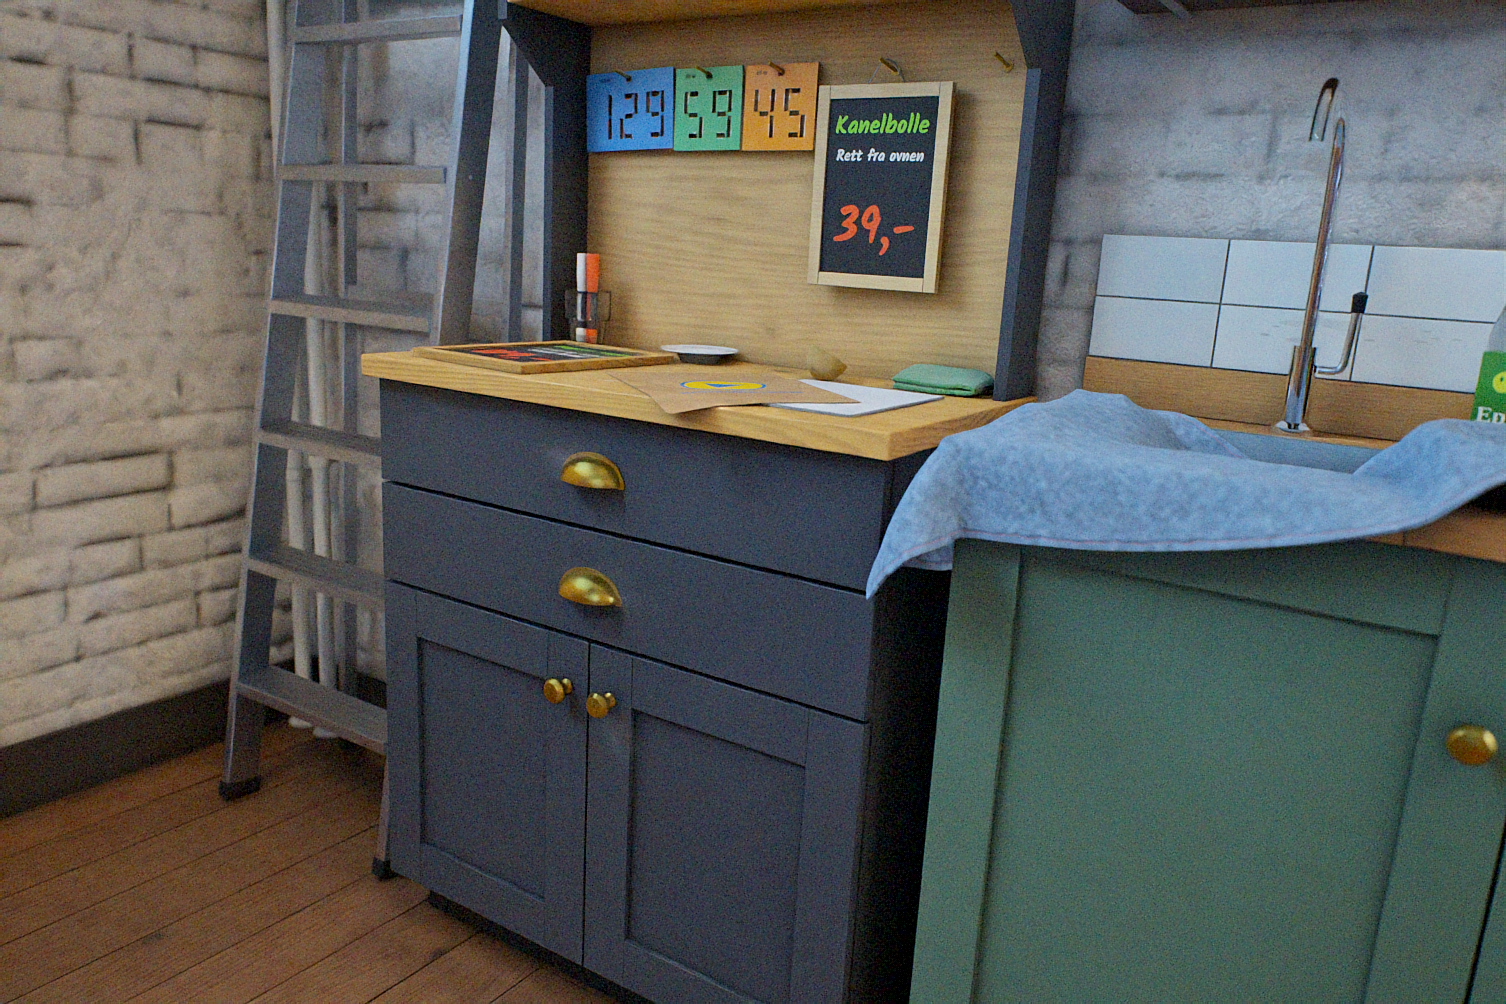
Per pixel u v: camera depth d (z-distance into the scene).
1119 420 1.205
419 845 1.703
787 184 1.640
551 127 1.754
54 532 2.018
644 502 1.348
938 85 1.458
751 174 1.670
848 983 1.319
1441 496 0.869
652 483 1.337
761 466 1.247
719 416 1.243
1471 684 0.906
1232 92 1.320
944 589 1.357
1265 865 1.027
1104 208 1.424
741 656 1.307
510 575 1.496
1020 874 1.165
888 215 1.530
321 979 1.635
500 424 1.459
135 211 2.042
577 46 1.767
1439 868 0.941
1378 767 0.961
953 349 1.542
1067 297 1.467
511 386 1.409
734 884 1.381
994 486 1.072
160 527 2.183
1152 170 1.386
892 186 1.520
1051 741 1.121
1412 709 0.939
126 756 2.188
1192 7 1.296
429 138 2.054
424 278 2.120
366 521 2.338
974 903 1.191
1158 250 1.380
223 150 2.159
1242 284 1.335
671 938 1.456
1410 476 0.955
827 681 1.247
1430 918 0.951
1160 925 1.091
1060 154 1.446
